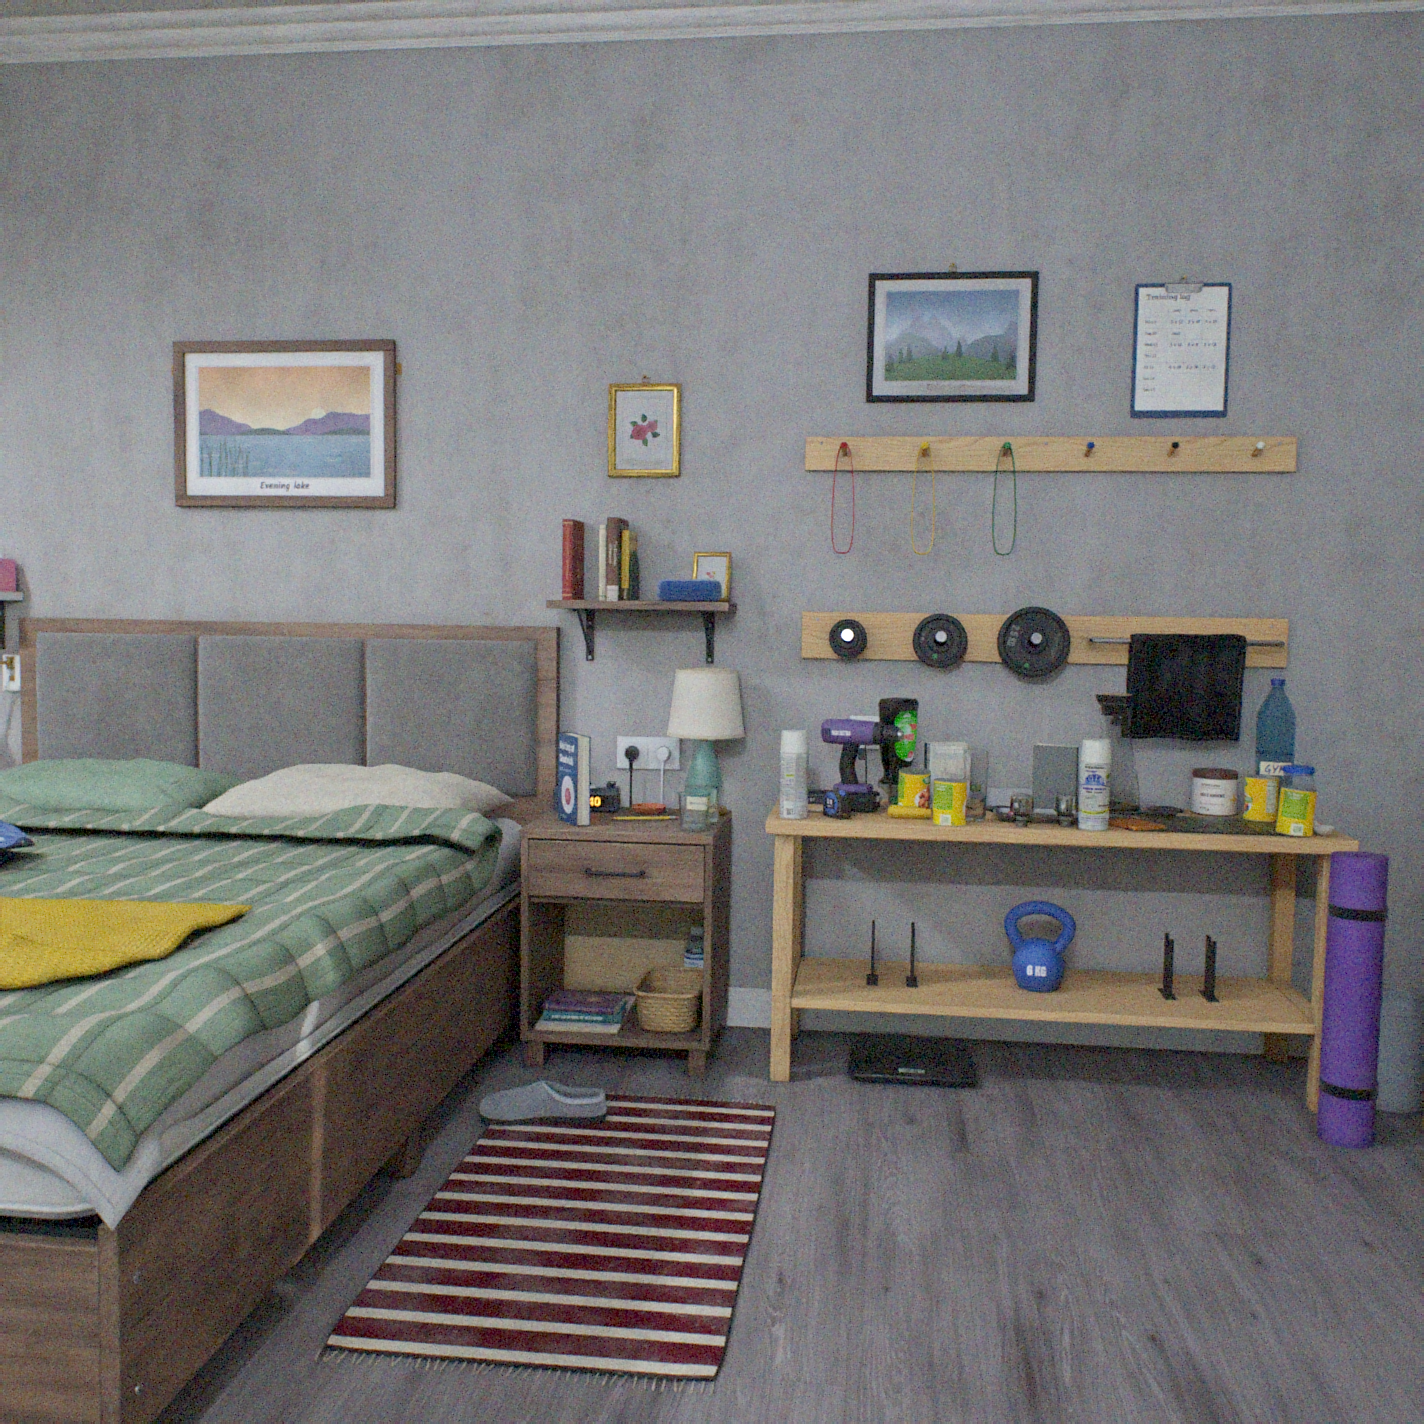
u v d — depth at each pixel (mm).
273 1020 1943
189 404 3677
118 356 3704
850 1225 2450
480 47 3520
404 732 3600
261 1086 2031
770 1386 1940
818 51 3414
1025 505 3430
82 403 3727
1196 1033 3456
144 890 2484
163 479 3713
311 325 3630
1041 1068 3307
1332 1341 2083
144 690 3683
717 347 3499
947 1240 2398
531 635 3570
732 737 3397
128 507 3732
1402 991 3400
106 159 3668
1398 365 3296
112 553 3747
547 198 3526
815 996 3189
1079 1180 2659
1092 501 3409
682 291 3500
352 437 3627
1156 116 3325
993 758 3486
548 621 3606
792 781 3139
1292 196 3299
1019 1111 3021
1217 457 3345
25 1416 1610
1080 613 3432
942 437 3425
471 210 3553
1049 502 3422
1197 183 3324
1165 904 3458
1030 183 3373
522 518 3595
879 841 3538
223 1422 1836
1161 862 3451
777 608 3528
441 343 3589
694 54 3453
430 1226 2409
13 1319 1603
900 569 3481
